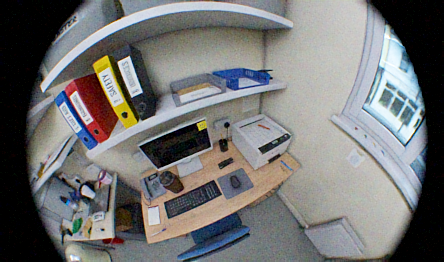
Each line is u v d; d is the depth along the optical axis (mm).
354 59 216
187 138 734
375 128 264
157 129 742
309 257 666
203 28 449
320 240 613
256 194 727
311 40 360
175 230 563
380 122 236
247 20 365
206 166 930
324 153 602
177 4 173
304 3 220
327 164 595
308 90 559
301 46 437
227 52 617
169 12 185
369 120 291
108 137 348
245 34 562
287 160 902
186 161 941
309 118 639
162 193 741
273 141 778
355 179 390
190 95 515
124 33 182
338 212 519
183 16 243
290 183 1062
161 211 654
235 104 942
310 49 401
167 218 620
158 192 739
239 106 976
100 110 312
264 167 879
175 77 586
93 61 217
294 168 836
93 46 119
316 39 331
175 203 686
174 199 709
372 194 262
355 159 383
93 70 268
